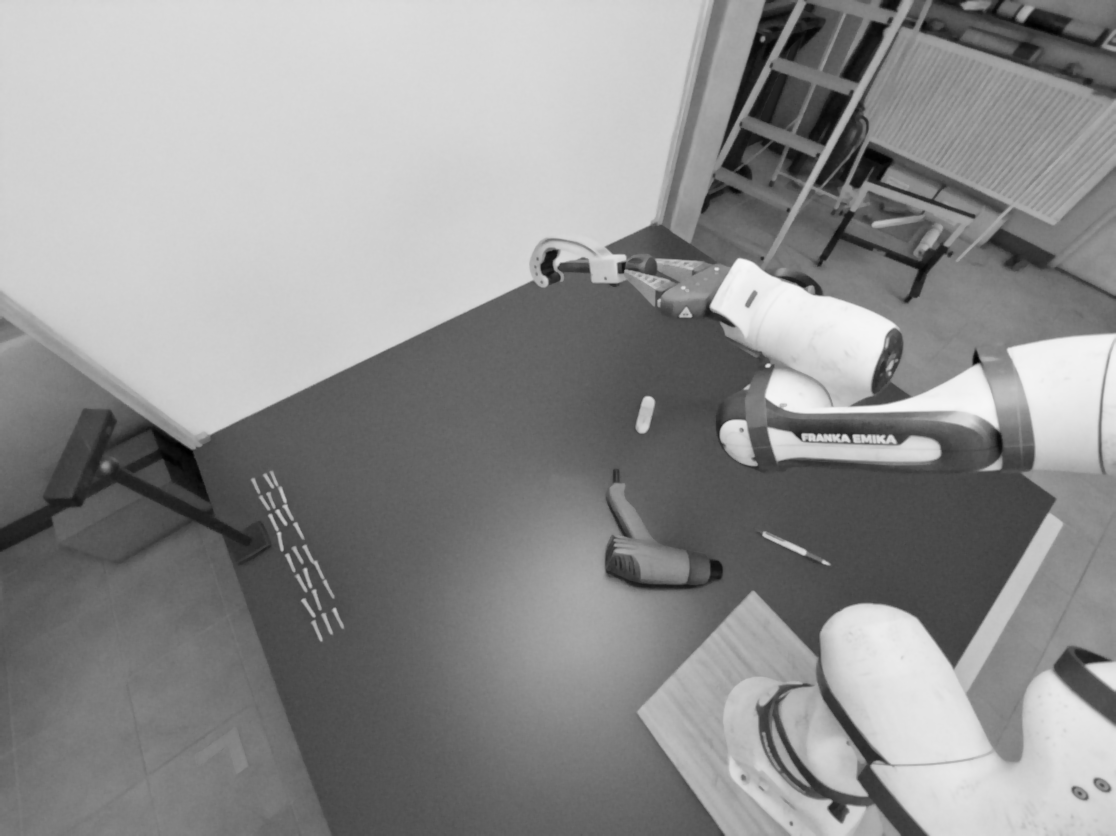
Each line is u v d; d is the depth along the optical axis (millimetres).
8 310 581
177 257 679
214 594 1467
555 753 646
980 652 745
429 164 834
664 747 648
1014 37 2316
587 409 1001
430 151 818
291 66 611
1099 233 2488
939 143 2704
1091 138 2202
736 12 1196
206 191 646
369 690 682
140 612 1425
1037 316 2439
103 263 625
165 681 1321
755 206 2959
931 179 2901
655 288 584
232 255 727
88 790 1168
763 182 3146
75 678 1313
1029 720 310
